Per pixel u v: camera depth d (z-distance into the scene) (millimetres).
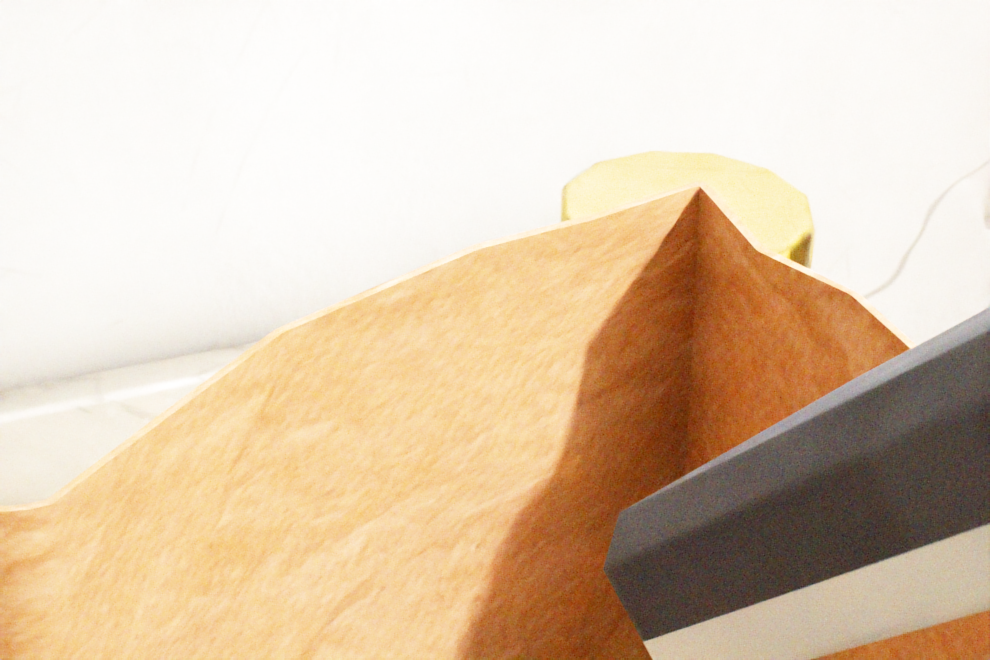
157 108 753
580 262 255
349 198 799
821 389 241
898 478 84
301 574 252
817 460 90
